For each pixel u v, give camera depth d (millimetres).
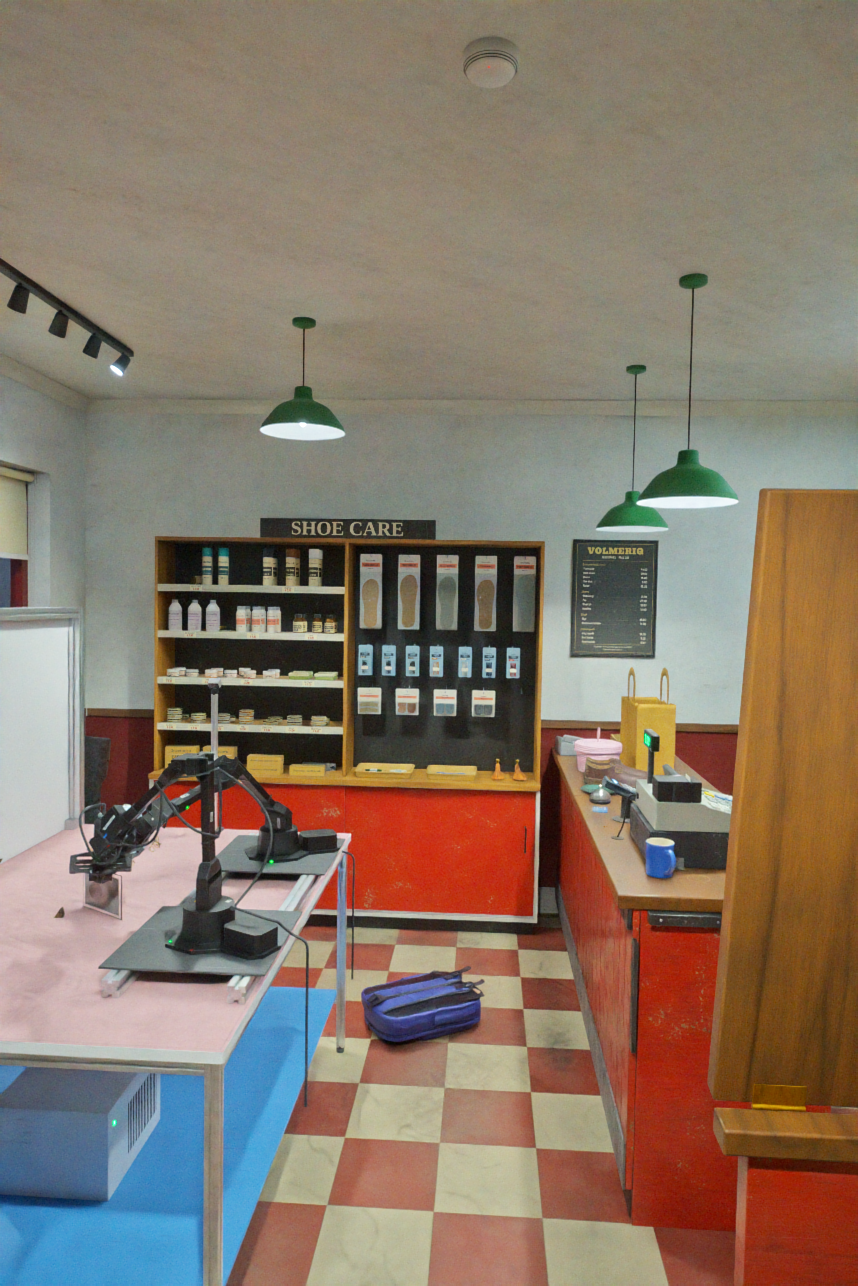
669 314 3084
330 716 4601
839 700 1174
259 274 2767
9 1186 2070
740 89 1728
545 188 2157
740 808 1218
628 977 2320
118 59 1665
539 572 4352
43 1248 1905
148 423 4623
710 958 2270
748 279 2739
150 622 4670
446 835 4303
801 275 2698
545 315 3118
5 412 3878
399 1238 2256
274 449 4586
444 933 4317
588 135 1908
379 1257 2189
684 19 1524
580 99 1772
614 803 3291
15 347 3642
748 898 1246
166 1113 2408
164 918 2188
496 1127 2735
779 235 2408
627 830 2905
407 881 4325
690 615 4487
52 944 2127
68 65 1687
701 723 4499
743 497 4444
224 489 4613
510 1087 2963
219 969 1896
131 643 4682
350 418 4554
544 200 2222
